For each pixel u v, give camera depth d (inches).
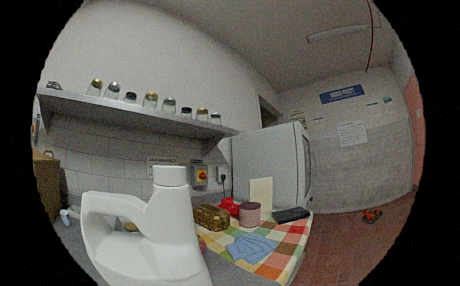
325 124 68.13
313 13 22.22
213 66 40.82
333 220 41.34
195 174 26.19
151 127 20.12
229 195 34.82
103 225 2.58
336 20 18.69
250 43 50.41
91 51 8.68
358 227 20.38
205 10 29.87
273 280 4.19
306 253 25.61
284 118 94.43
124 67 17.52
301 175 22.23
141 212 3.40
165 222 3.55
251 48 54.01
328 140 65.26
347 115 54.61
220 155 36.16
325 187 60.54
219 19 35.53
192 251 3.39
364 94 41.69
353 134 50.13
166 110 25.92
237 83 50.51
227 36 46.10
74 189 6.12
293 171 23.73
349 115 53.31
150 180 20.33
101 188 11.67
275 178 26.63
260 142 31.41
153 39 22.94
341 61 44.02
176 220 3.76
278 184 25.73
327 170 62.38
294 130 25.71
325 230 36.04
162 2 20.25
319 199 61.39
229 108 43.22
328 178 60.48
